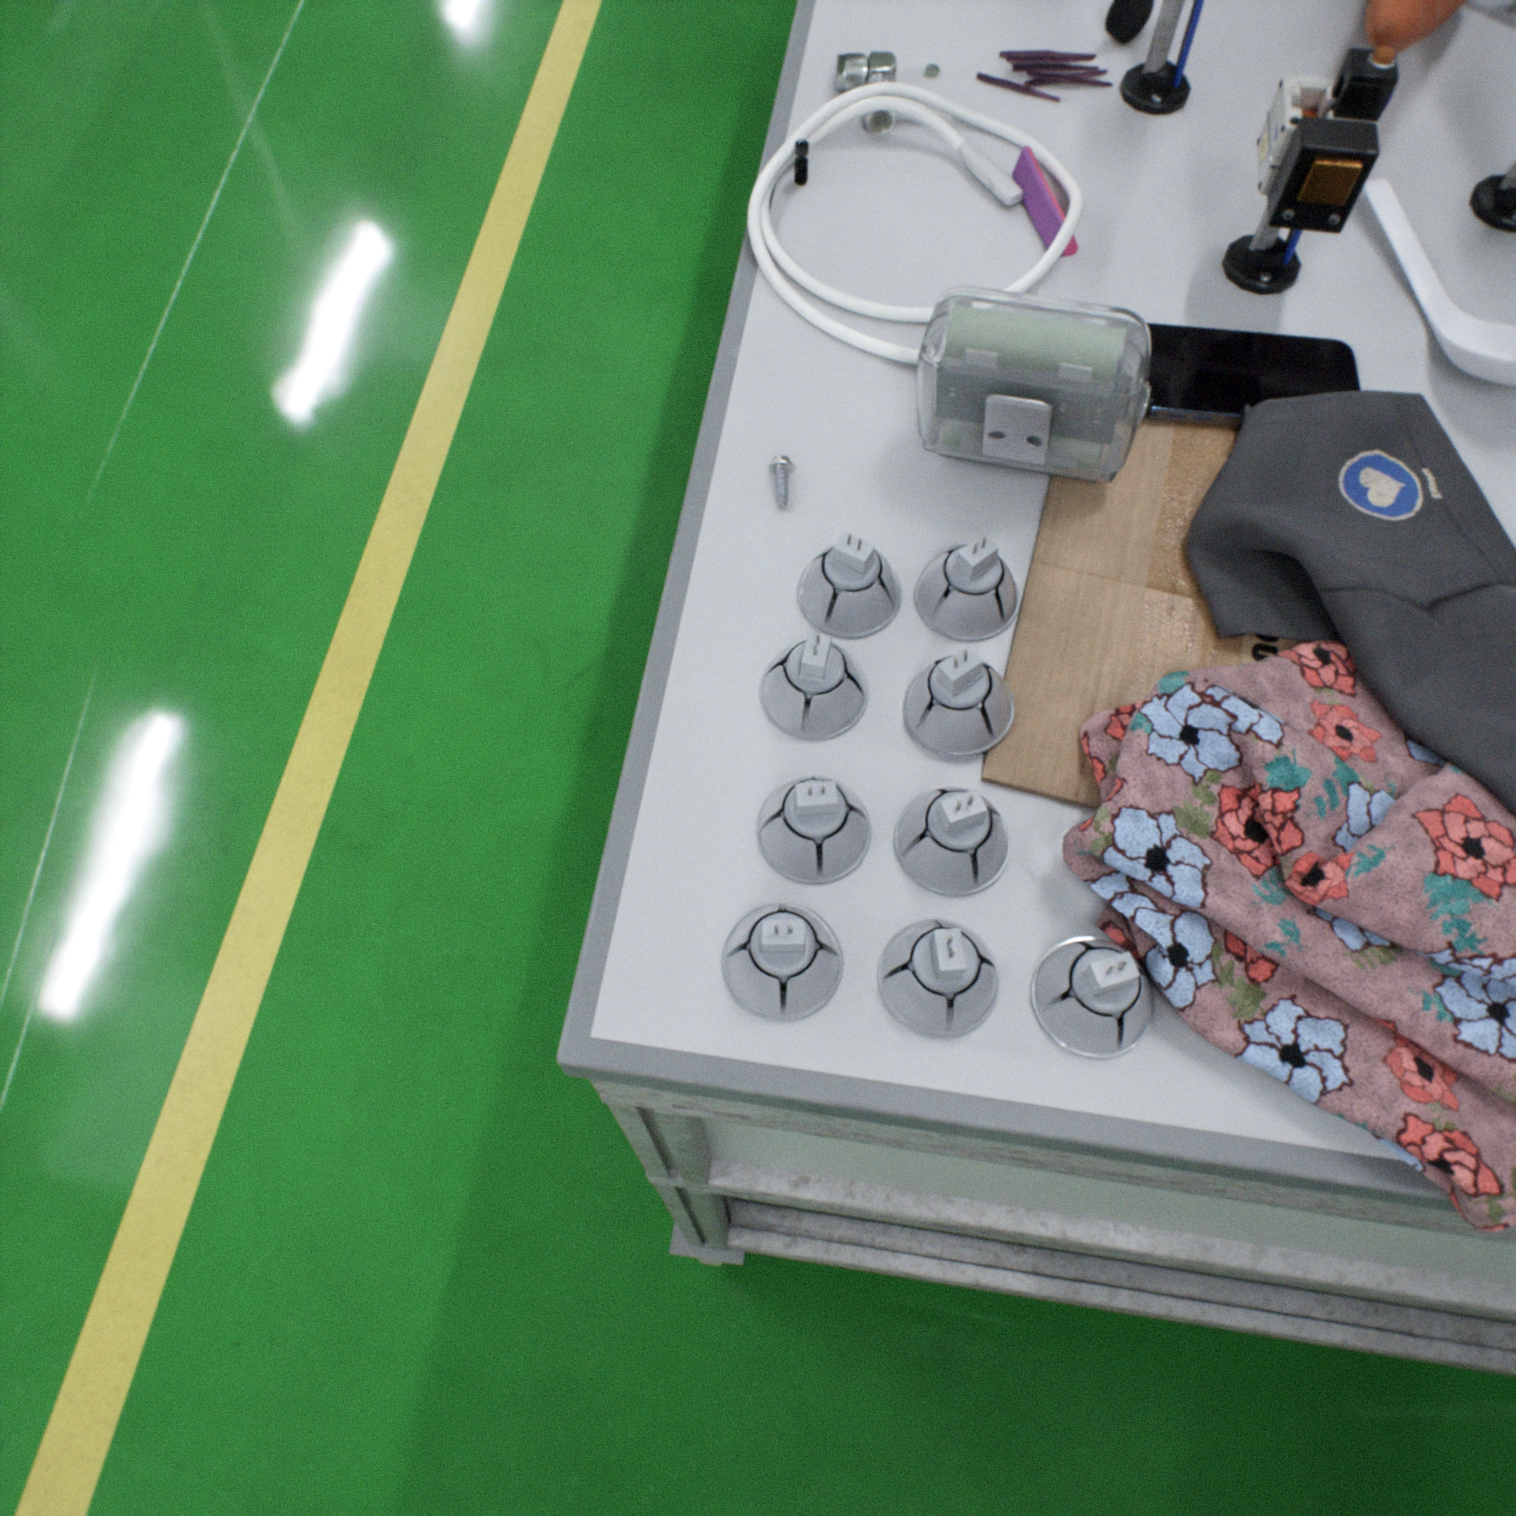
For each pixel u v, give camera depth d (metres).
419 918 1.450
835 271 0.691
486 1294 1.270
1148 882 0.493
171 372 1.823
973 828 0.514
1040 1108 0.489
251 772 1.533
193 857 1.483
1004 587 0.573
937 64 0.770
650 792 0.549
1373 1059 0.477
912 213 0.712
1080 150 0.735
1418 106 0.753
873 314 0.671
